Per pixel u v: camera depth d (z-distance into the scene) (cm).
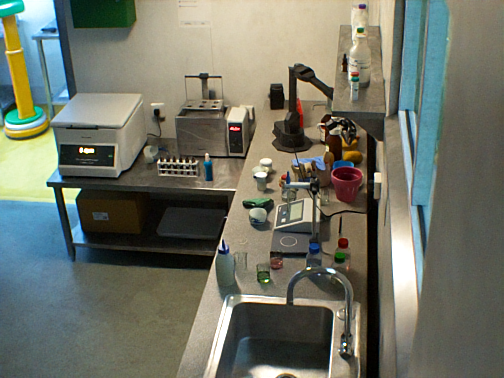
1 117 588.4
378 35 348.7
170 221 428.6
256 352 245.7
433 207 107.7
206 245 405.1
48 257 425.5
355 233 280.6
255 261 266.2
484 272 65.2
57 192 392.4
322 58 392.4
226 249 246.2
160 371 337.3
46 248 434.3
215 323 235.4
